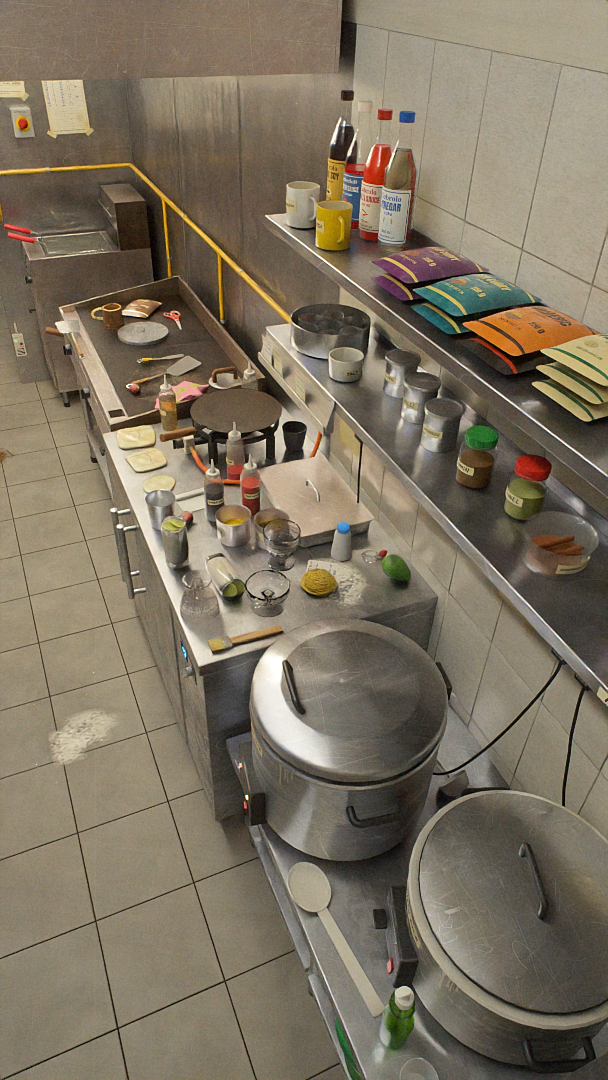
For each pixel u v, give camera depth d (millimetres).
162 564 2105
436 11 1476
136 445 2578
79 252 4314
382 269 1590
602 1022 1311
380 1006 1502
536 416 1103
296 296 2476
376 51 1697
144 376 2989
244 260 2871
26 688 2812
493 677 1862
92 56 1581
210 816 2421
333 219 1625
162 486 2390
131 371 3020
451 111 1498
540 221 1338
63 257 3968
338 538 2098
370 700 1581
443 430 1544
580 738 1587
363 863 1743
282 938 2130
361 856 1687
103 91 3946
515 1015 1262
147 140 3820
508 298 1322
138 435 2629
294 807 1609
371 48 1713
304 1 1678
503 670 1811
